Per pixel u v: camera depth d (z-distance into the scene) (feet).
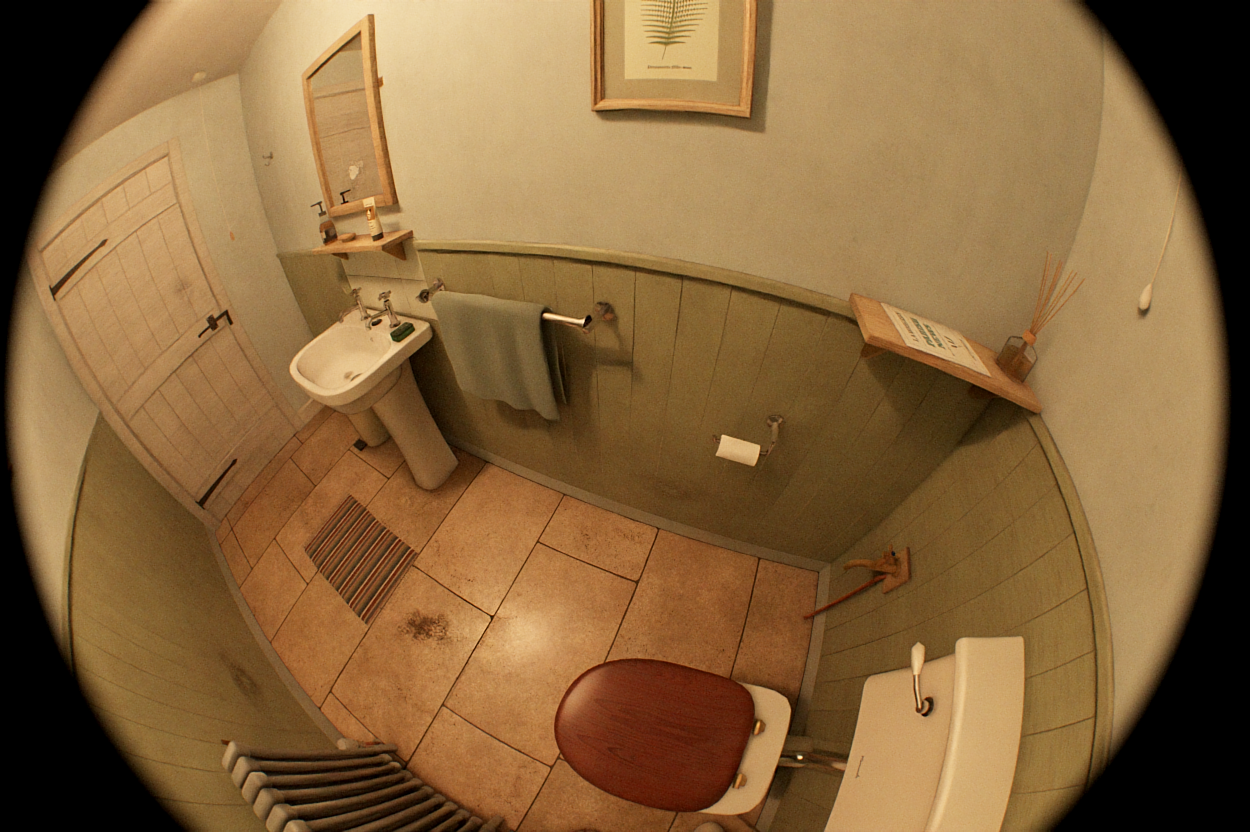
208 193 2.234
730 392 2.569
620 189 1.899
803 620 3.428
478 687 2.874
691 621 3.582
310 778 0.708
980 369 1.187
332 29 1.204
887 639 1.844
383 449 5.453
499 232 2.428
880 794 0.539
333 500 4.549
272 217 3.555
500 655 3.211
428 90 1.689
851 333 1.856
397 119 1.917
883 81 0.870
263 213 3.538
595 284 2.404
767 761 1.499
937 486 2.023
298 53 1.365
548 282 2.544
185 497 2.796
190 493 2.961
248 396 4.291
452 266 2.796
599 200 1.997
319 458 5.175
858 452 2.402
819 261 1.709
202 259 2.610
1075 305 0.706
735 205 1.711
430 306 3.310
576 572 4.083
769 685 2.873
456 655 3.134
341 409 2.843
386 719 2.301
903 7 0.489
